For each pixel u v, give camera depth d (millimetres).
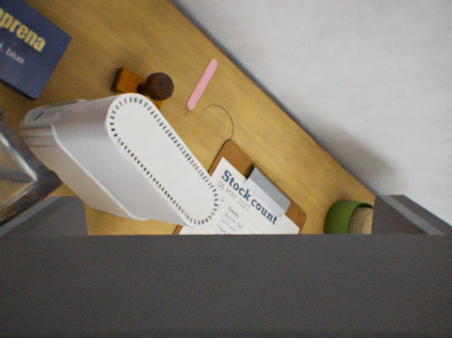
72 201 124
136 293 52
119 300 51
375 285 53
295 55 622
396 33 517
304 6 532
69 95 522
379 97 637
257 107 707
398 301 50
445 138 671
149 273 56
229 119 673
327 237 65
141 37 574
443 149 701
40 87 485
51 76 509
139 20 571
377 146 767
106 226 560
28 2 492
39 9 499
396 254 60
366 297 51
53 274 56
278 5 547
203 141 645
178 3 621
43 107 492
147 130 374
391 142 738
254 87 700
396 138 721
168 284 53
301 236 65
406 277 55
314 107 727
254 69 693
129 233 581
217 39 660
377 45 545
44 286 54
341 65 604
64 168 477
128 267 57
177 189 397
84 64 531
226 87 665
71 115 402
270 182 719
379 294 51
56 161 474
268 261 58
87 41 532
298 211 780
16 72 470
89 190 489
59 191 522
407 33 511
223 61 659
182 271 56
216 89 654
